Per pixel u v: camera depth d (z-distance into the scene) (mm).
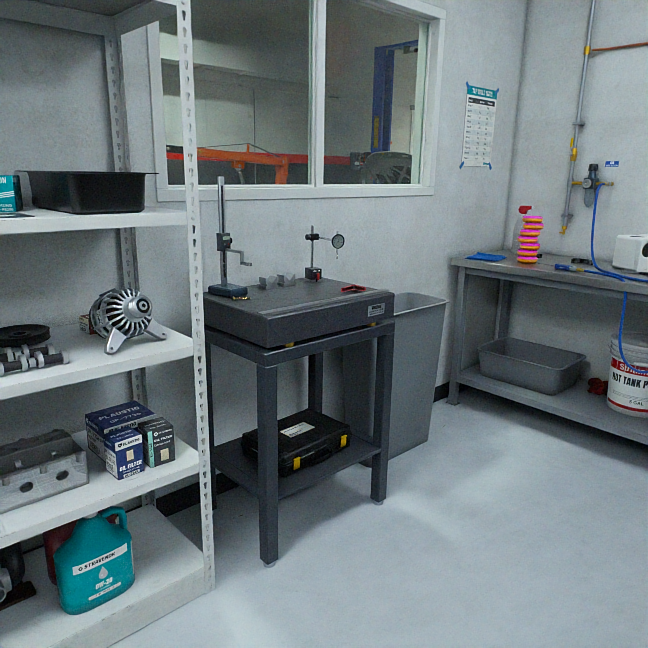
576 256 3257
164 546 1907
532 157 3353
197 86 8787
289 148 10245
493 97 3174
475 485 2505
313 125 2395
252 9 9159
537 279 2854
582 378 3317
